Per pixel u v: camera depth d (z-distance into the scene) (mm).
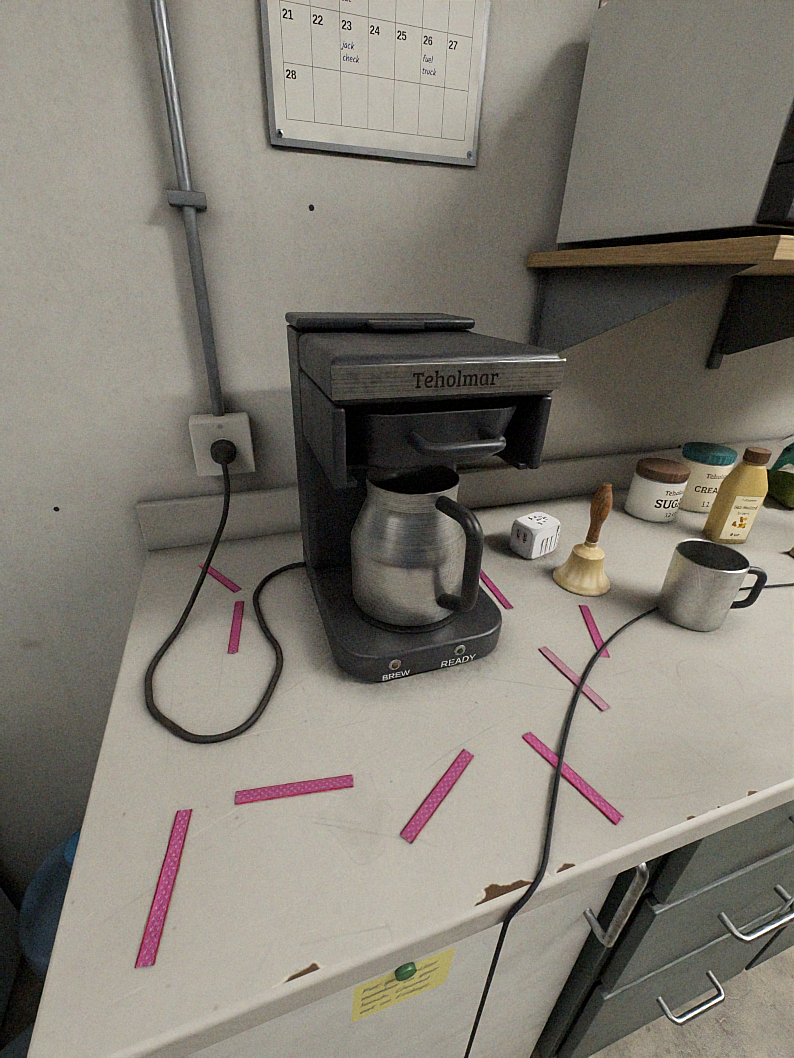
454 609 494
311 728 462
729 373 997
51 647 795
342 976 305
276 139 578
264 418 734
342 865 355
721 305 910
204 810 389
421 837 374
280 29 535
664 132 531
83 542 733
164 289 617
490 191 687
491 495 915
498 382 399
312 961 304
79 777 940
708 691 517
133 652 549
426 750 443
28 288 574
